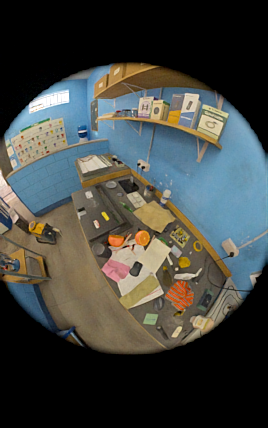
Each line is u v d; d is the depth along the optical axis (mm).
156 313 324
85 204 697
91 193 778
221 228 467
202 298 337
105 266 483
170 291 414
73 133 1853
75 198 726
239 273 316
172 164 652
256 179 181
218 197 437
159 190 909
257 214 212
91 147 1279
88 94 1072
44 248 1105
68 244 1246
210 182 454
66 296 752
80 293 834
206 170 445
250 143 135
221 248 486
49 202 1458
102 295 874
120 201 837
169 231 691
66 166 1252
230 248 386
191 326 216
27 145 1176
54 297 681
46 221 1416
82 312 656
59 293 748
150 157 811
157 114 346
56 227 1384
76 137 1997
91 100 1118
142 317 309
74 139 2007
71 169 1347
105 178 1028
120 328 574
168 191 730
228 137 228
